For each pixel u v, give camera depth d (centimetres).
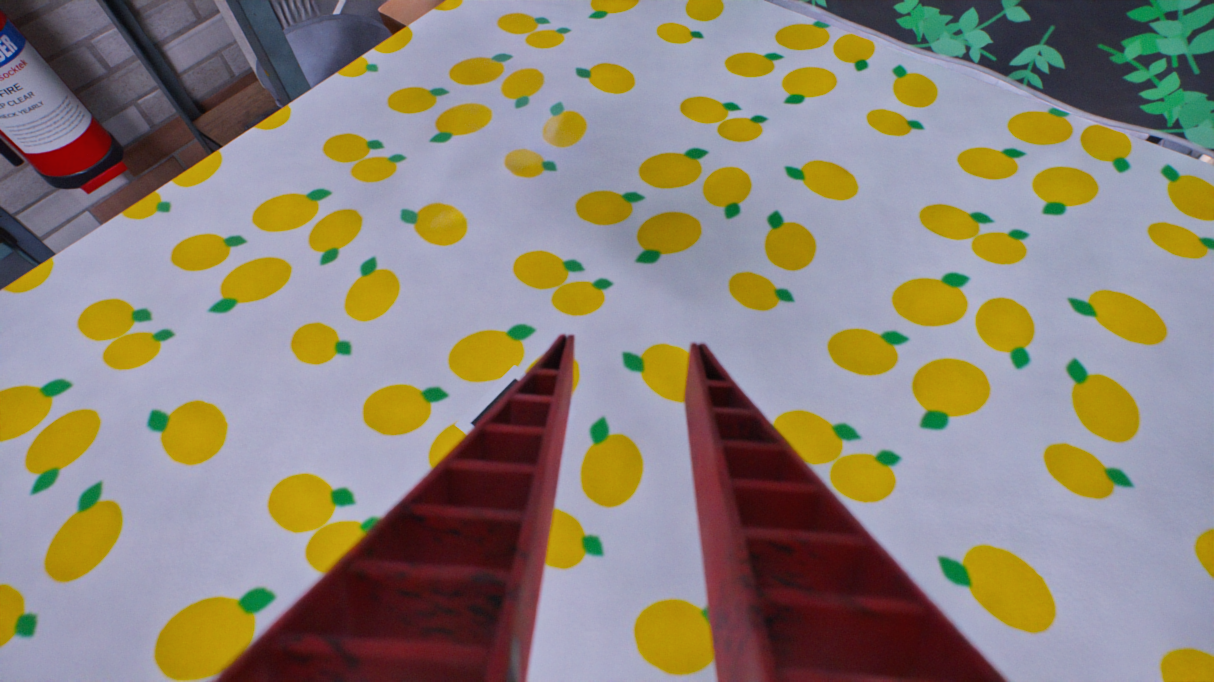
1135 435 39.2
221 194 52.2
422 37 62.7
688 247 47.9
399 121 56.3
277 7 143.5
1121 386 40.9
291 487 39.0
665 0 64.8
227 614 35.3
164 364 43.8
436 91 58.3
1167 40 47.3
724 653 10.2
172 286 47.4
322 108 57.5
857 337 43.3
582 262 47.4
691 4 64.3
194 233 50.0
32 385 43.3
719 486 11.6
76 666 34.2
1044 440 39.1
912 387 41.3
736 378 42.0
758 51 60.0
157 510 38.5
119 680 33.8
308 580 36.1
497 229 49.4
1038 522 36.6
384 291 46.6
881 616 9.0
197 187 52.7
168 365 43.8
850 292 45.3
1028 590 34.7
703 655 33.5
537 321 44.8
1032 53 53.6
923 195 49.9
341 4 154.6
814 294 45.3
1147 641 33.3
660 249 47.9
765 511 11.7
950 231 47.9
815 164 52.0
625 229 49.0
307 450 40.2
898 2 57.2
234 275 47.7
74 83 136.3
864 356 42.6
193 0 146.3
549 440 12.4
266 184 52.6
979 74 189.4
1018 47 54.1
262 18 93.8
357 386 42.5
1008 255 46.6
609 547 36.5
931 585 35.0
